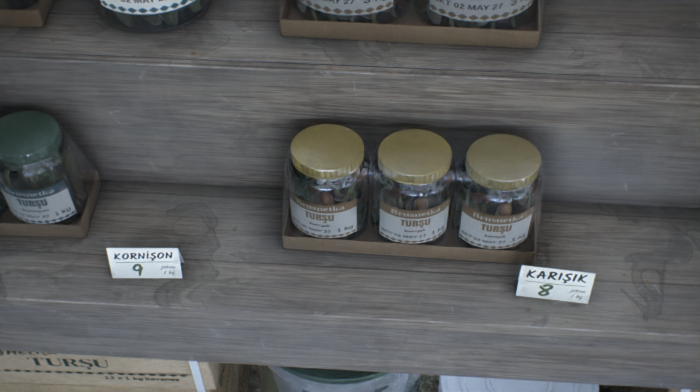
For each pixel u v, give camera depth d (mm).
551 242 1371
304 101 1286
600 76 1228
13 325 1388
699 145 1299
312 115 1306
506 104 1263
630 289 1320
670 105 1243
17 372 1635
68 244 1379
